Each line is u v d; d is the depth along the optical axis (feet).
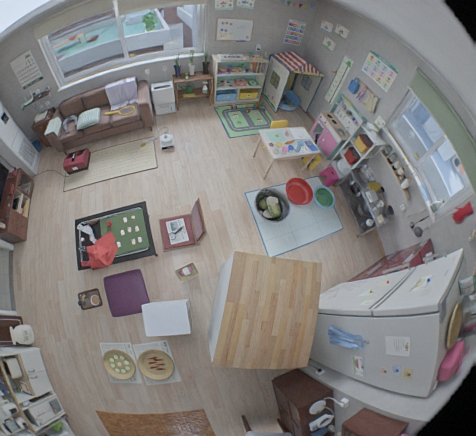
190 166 8.570
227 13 6.151
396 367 1.397
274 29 7.103
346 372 2.890
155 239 7.159
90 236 6.108
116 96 8.189
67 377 4.340
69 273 6.379
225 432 3.712
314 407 2.492
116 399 4.248
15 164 7.055
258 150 9.079
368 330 2.525
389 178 6.020
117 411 3.944
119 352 5.188
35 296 5.743
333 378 3.169
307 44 7.889
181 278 6.573
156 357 5.246
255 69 8.752
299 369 4.751
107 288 6.139
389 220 6.007
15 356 3.191
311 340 3.136
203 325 5.884
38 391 2.903
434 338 0.831
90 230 6.135
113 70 7.531
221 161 8.724
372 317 2.486
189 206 7.759
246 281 3.753
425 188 4.227
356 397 1.833
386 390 1.351
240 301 3.577
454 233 2.697
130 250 5.950
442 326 0.809
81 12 4.174
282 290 3.660
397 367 1.371
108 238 6.080
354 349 2.833
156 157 8.732
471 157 1.567
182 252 6.984
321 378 3.482
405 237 5.393
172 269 6.709
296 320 3.365
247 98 10.544
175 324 4.617
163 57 7.955
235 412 4.237
